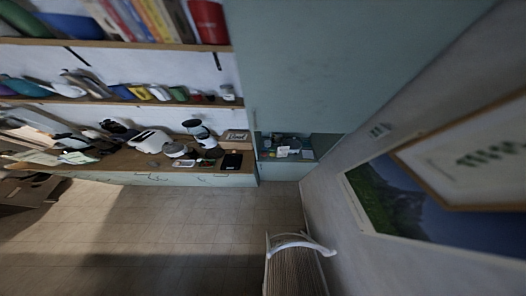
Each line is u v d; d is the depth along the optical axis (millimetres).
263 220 1344
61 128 1031
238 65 346
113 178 1206
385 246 447
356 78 375
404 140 398
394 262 414
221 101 778
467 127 261
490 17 250
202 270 1037
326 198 908
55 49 610
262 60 333
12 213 1208
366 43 297
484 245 245
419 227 349
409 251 372
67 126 1066
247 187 1645
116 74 719
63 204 1409
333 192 815
